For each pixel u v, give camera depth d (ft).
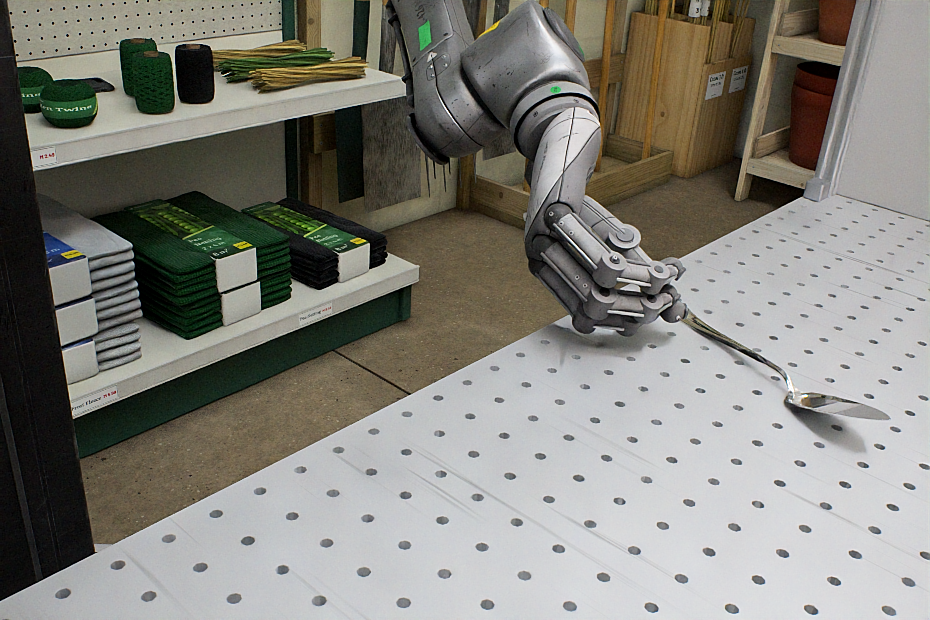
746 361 1.928
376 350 6.538
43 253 2.402
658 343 1.976
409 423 1.648
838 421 1.740
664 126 10.447
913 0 2.625
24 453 2.571
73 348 4.932
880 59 2.737
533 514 1.444
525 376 1.819
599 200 9.312
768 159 9.777
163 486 5.051
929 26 2.617
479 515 1.434
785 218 2.724
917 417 1.770
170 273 5.332
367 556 1.337
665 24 10.048
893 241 2.611
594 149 2.027
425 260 7.985
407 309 6.870
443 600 1.268
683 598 1.299
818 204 2.857
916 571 1.376
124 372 5.162
